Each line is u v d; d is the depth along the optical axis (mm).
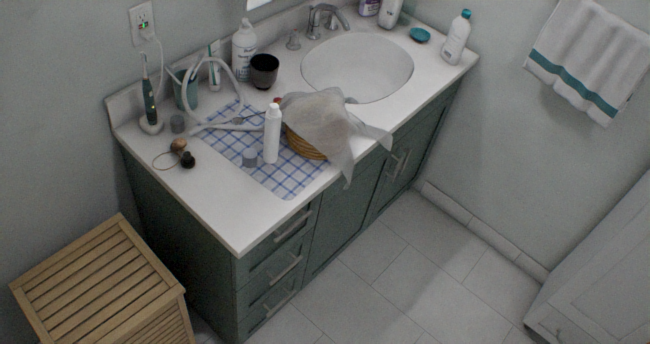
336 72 1782
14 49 898
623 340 1497
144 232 1706
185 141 1220
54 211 1274
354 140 1338
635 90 1361
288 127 1246
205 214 1117
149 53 1224
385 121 1406
